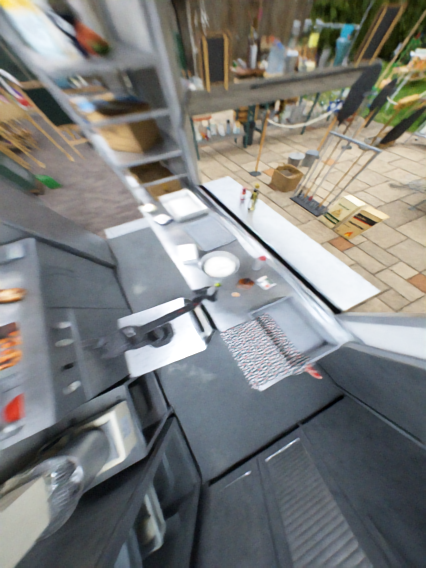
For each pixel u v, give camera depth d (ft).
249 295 2.754
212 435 3.896
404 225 7.220
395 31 21.712
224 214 3.453
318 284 2.505
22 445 2.635
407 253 6.458
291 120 10.895
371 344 2.009
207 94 7.525
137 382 4.241
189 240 3.408
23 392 2.141
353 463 2.685
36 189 8.746
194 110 7.879
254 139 11.839
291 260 2.741
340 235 7.001
